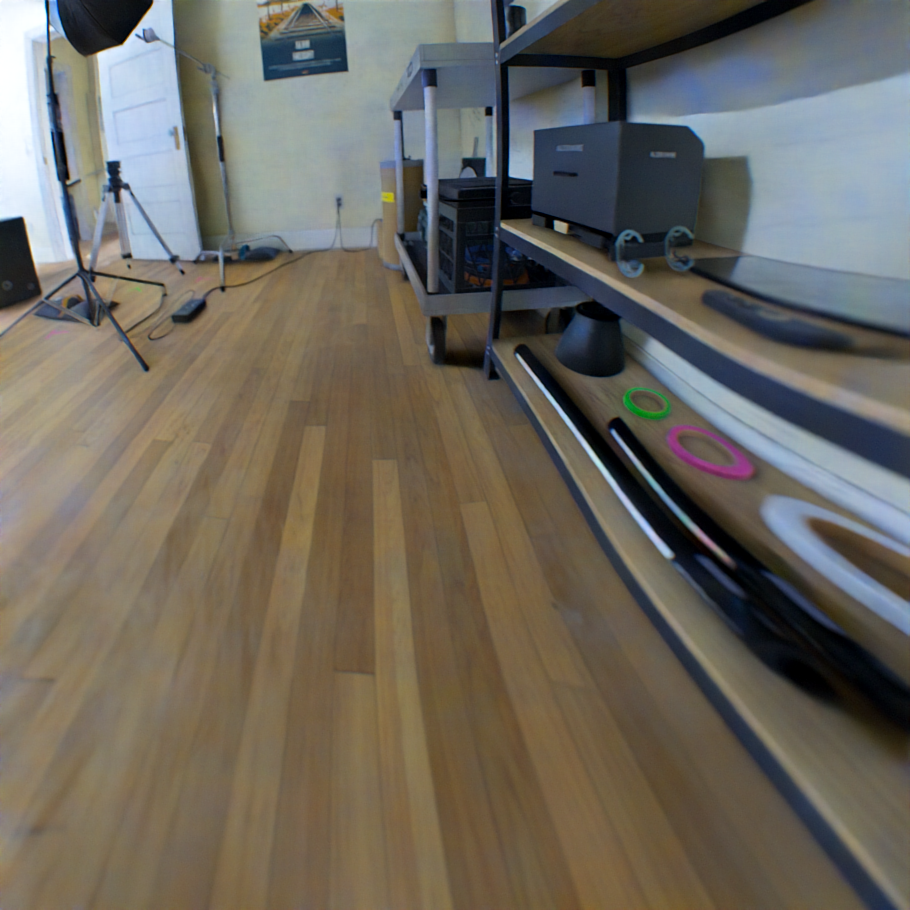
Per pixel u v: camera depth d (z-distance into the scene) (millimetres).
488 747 277
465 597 402
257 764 277
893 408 169
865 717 258
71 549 473
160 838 263
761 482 389
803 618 274
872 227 342
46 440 750
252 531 554
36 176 2655
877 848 226
